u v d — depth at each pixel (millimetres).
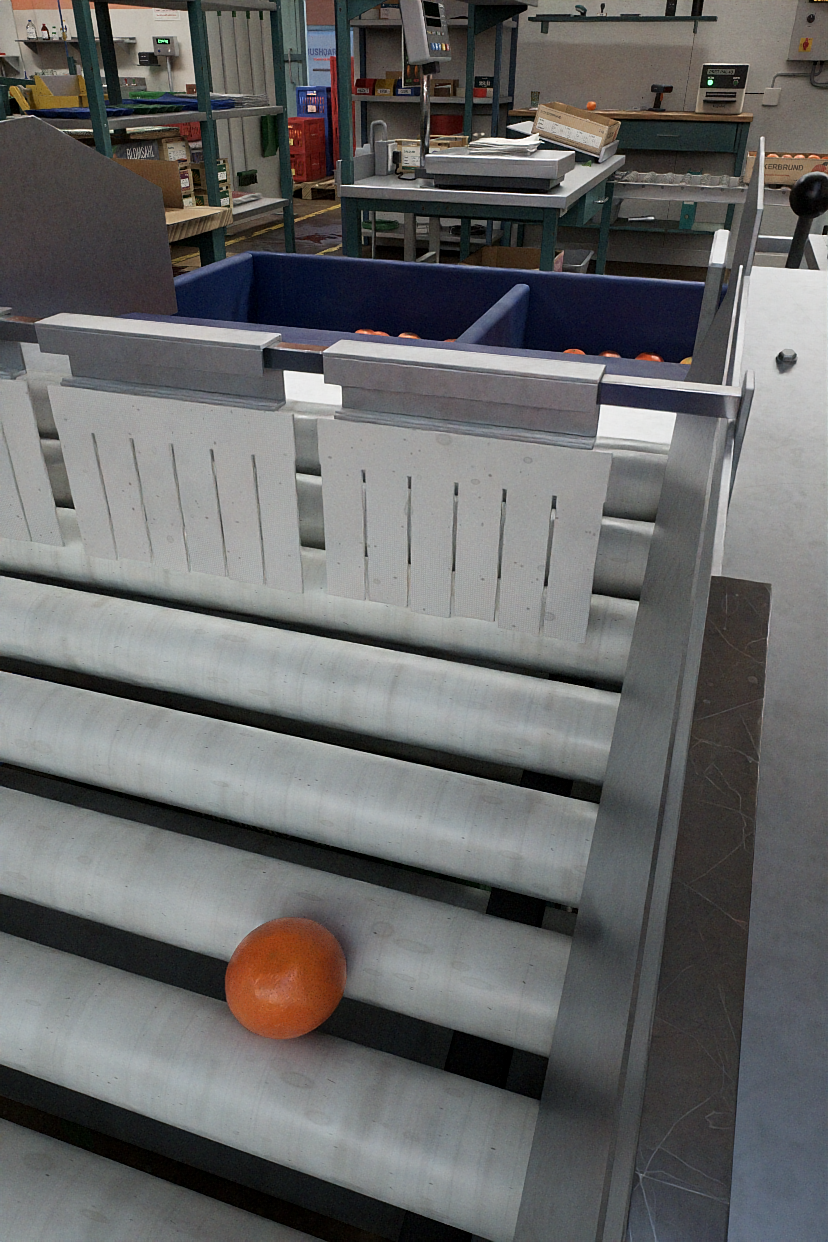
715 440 491
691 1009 225
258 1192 1050
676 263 5967
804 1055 283
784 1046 285
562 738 498
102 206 1122
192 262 4322
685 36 5329
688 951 234
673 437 643
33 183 1004
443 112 5945
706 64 5046
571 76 5613
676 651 406
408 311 1801
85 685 775
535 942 417
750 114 5176
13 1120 1119
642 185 3994
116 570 632
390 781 479
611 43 5460
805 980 298
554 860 448
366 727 536
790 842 331
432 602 513
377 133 6139
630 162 5757
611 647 540
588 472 442
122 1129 521
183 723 518
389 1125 369
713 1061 216
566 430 447
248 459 501
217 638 559
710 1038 220
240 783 493
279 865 459
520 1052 518
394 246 6484
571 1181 293
